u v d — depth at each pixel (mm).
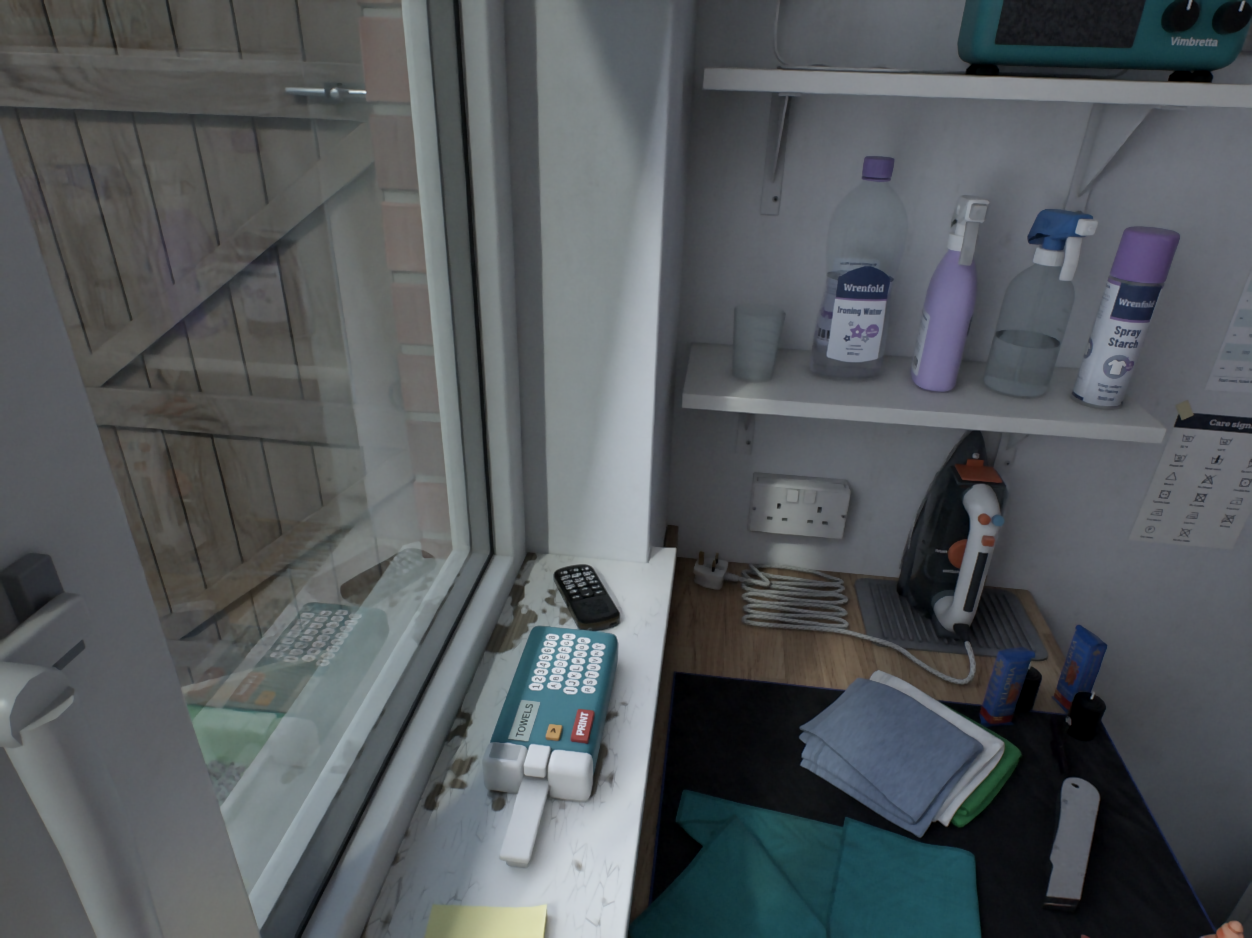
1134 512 1157
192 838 321
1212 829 1425
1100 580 1217
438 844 564
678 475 1225
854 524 1226
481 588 786
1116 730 1348
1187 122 921
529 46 658
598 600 799
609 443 822
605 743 652
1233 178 941
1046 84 751
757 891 766
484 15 604
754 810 857
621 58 653
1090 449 1121
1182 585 1203
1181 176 947
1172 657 1266
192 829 320
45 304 230
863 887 779
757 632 1128
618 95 666
